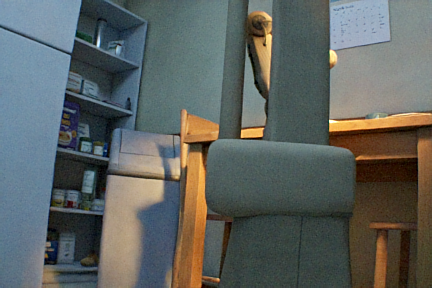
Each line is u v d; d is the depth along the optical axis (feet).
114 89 9.830
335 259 2.490
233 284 2.597
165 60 9.115
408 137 3.740
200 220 5.017
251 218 2.587
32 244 5.829
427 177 3.506
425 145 3.570
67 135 7.963
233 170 2.527
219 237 7.335
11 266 5.529
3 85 5.634
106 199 6.125
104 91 9.728
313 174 2.508
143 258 6.089
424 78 5.756
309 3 2.969
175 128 8.509
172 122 8.595
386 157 3.829
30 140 5.938
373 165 5.767
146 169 6.334
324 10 2.961
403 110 5.861
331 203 2.494
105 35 8.948
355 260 5.839
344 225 2.555
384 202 5.767
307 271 2.488
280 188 2.490
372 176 5.744
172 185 6.391
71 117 8.063
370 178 5.756
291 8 2.959
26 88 5.928
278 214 2.528
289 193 2.485
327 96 2.836
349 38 6.583
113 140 6.648
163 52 9.211
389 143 3.838
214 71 8.192
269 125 2.885
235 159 2.539
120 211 6.126
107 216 6.067
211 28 8.482
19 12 5.868
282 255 2.503
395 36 6.137
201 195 5.063
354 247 5.890
